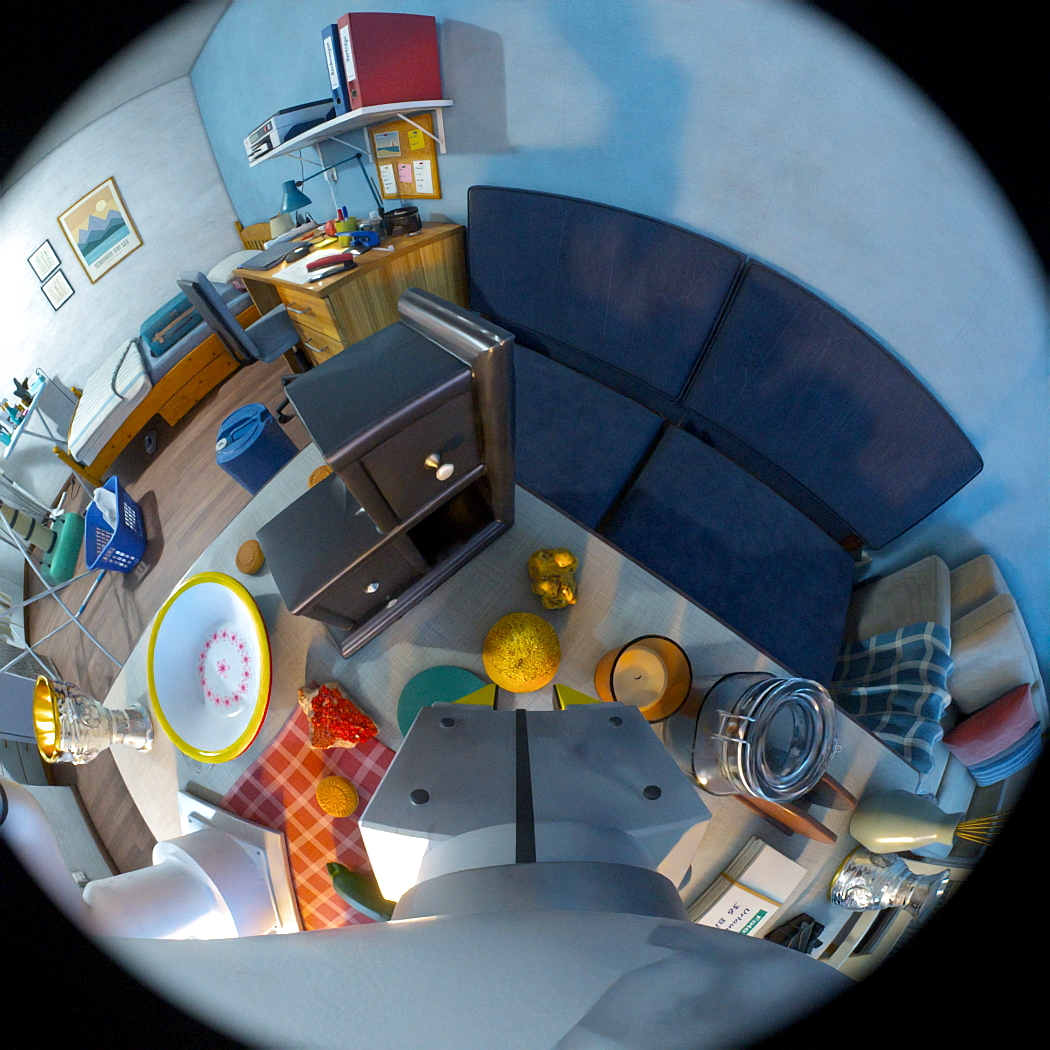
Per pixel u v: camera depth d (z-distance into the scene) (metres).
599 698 0.278
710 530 0.686
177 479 1.347
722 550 0.663
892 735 0.309
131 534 1.047
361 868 0.190
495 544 0.356
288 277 0.789
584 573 0.338
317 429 0.162
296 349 1.316
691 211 0.501
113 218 0.730
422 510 0.247
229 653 0.289
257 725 0.221
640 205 0.564
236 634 0.300
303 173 0.991
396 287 0.888
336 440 0.156
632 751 0.100
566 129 0.478
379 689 0.286
